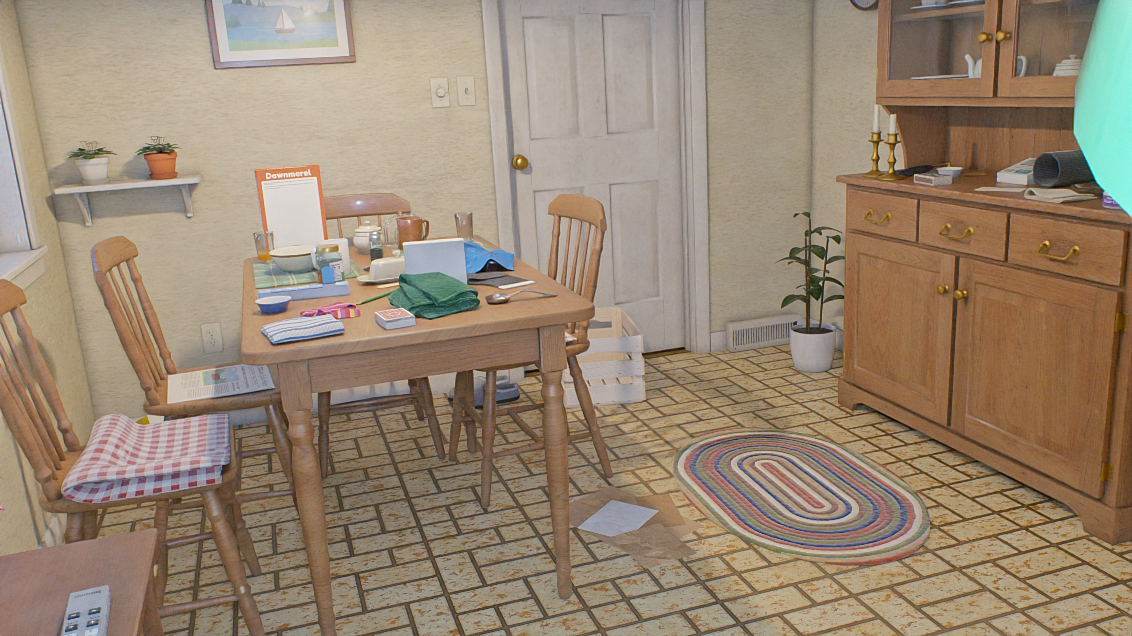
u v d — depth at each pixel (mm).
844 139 3963
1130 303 2270
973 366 2798
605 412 3568
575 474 3023
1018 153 3050
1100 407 2371
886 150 3708
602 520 2689
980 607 2167
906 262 3022
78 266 3362
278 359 1861
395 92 3577
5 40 2928
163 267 3453
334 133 3540
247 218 3508
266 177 2840
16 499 2402
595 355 4096
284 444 2608
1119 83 145
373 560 2543
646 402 3651
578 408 3628
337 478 3098
